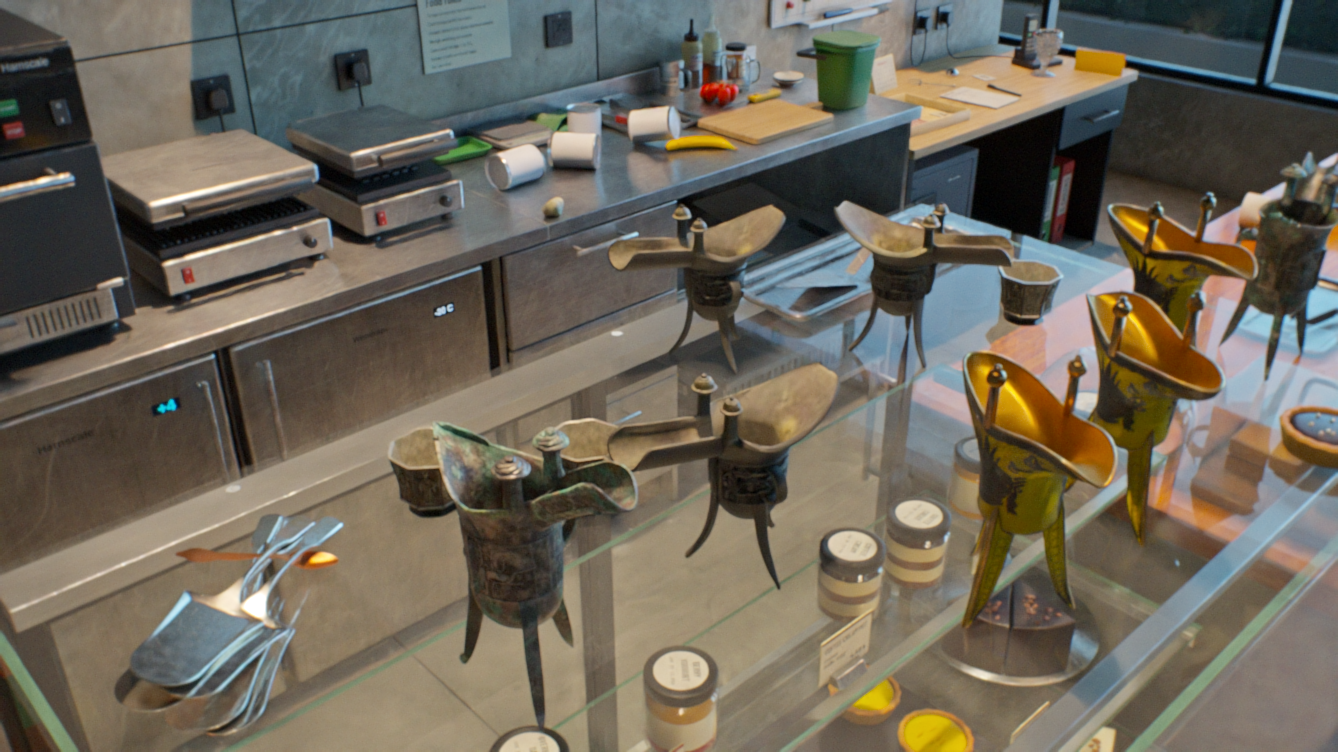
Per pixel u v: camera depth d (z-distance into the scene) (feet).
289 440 7.450
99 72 7.833
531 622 2.407
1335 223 3.606
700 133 9.991
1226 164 16.815
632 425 2.697
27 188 5.818
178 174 7.216
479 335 8.210
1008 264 3.621
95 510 6.726
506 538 2.318
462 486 2.438
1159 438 2.964
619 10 10.645
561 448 2.300
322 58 8.869
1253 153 16.487
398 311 7.672
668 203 8.942
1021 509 2.625
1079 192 14.643
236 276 7.242
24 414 6.281
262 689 2.555
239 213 7.446
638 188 8.797
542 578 2.390
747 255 3.692
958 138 11.576
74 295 6.447
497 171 8.727
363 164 7.650
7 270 6.076
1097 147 14.267
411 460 3.203
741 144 9.719
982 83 13.223
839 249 4.681
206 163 7.398
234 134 7.930
